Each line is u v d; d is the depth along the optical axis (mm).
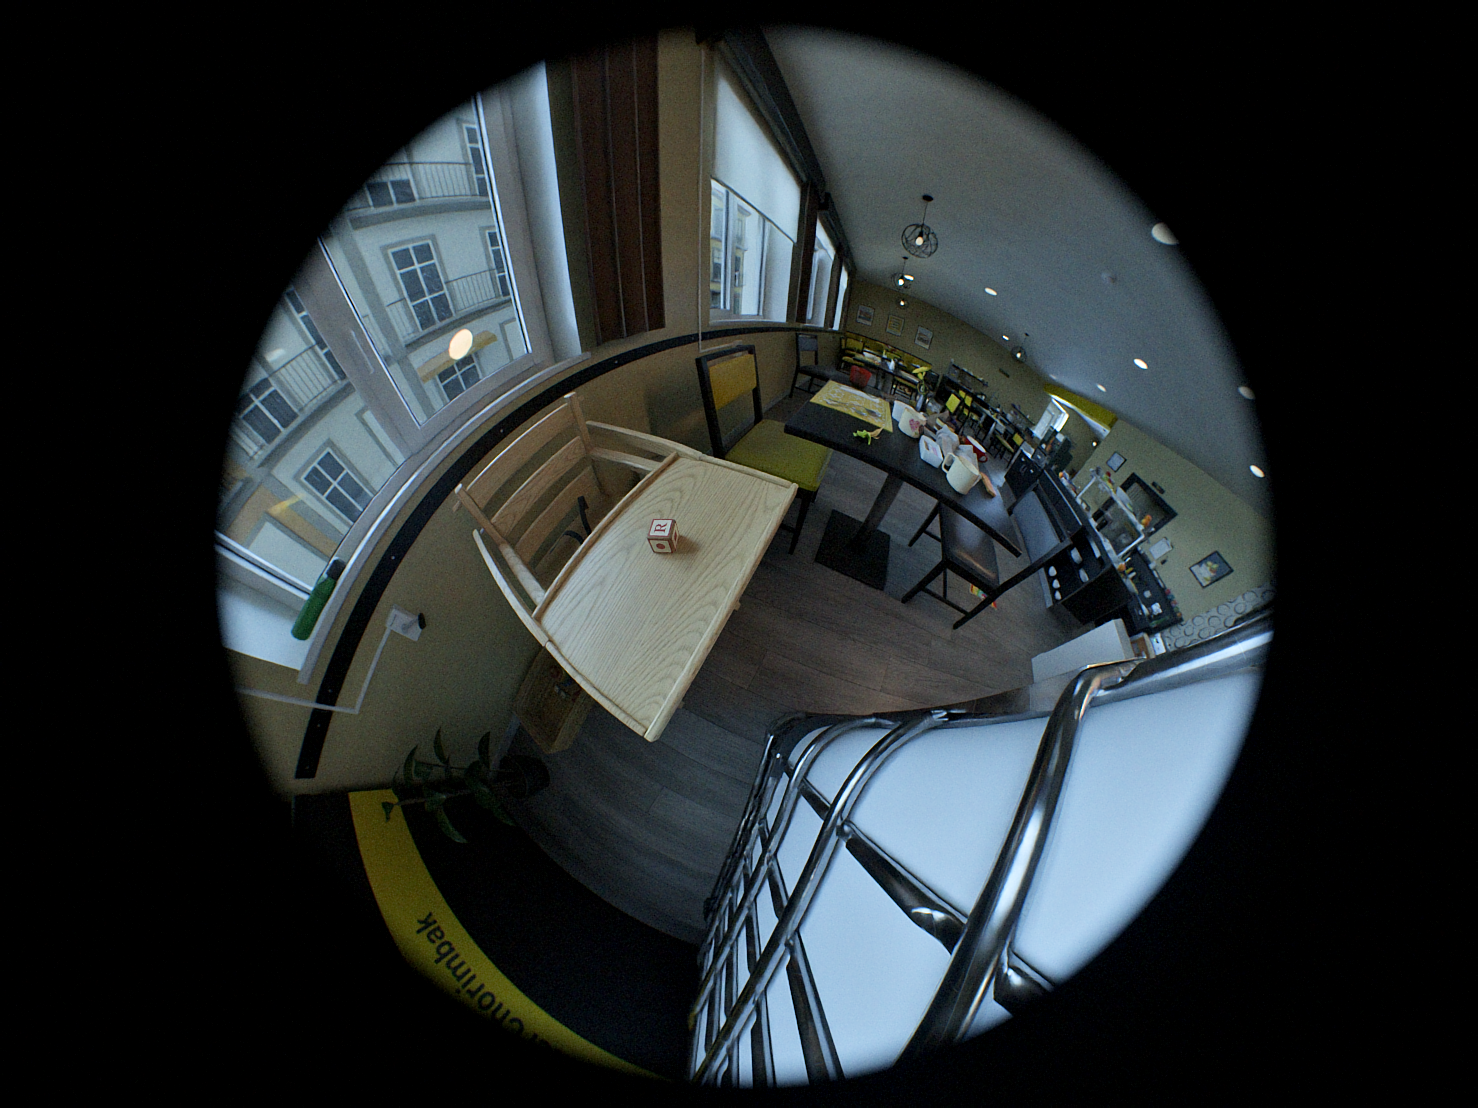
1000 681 747
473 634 410
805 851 148
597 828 386
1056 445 931
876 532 1320
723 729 775
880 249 1009
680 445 445
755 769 677
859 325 3972
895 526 1383
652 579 307
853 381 810
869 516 1053
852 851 78
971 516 423
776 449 960
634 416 876
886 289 2635
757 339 1366
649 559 323
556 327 375
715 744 736
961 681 811
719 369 704
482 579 445
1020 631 910
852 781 163
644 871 282
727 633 1004
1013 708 91
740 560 328
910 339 3521
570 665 223
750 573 309
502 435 369
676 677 241
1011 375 2200
